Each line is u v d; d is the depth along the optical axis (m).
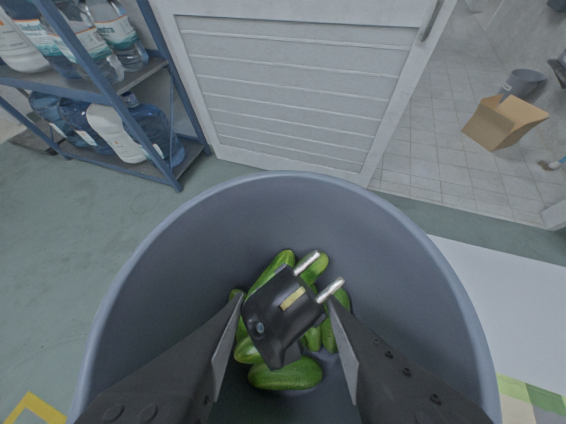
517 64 2.257
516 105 1.598
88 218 1.431
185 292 0.263
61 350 0.989
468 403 0.061
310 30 0.835
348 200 0.243
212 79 1.163
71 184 1.628
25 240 1.349
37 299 1.130
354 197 0.236
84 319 1.063
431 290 0.187
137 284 0.195
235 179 0.246
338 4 0.738
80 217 1.438
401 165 1.602
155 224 1.380
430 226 1.288
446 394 0.063
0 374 0.946
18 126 2.143
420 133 1.817
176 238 0.229
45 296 1.138
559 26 1.871
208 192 0.236
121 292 0.180
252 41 0.939
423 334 0.192
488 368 0.137
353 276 0.318
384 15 0.721
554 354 0.355
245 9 0.843
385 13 0.716
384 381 0.068
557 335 0.370
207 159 1.734
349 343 0.087
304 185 0.255
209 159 1.733
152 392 0.063
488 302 0.404
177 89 1.304
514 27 2.479
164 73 1.291
